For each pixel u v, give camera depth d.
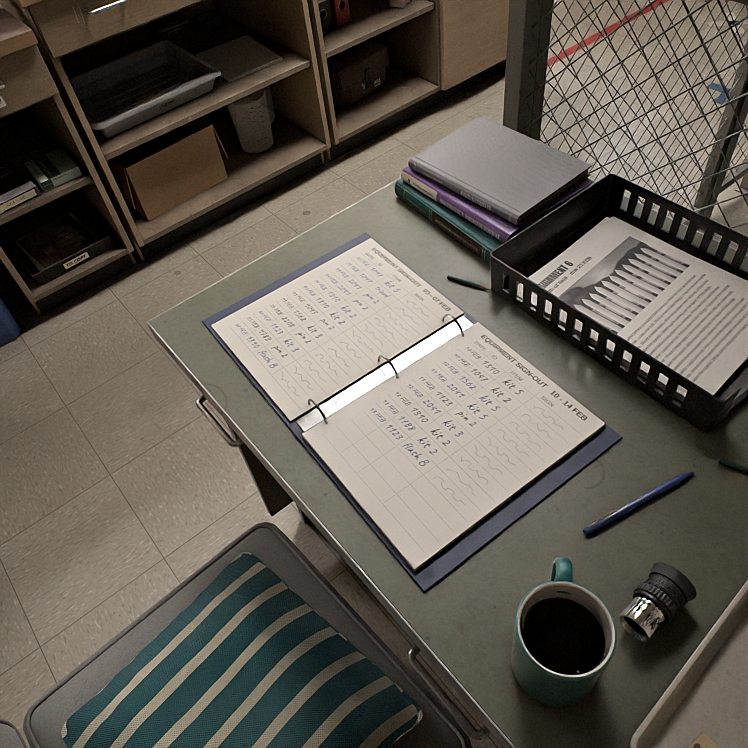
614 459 0.739
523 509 0.708
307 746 0.793
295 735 0.799
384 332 0.888
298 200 2.392
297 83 2.316
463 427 0.774
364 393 0.826
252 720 0.817
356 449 0.769
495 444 0.755
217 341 0.919
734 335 0.816
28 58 1.625
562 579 0.572
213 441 1.741
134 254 2.285
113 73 2.167
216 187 2.287
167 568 1.523
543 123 2.556
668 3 3.103
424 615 0.649
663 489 0.703
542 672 0.520
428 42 2.491
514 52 1.112
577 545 0.679
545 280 0.911
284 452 0.789
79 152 1.860
